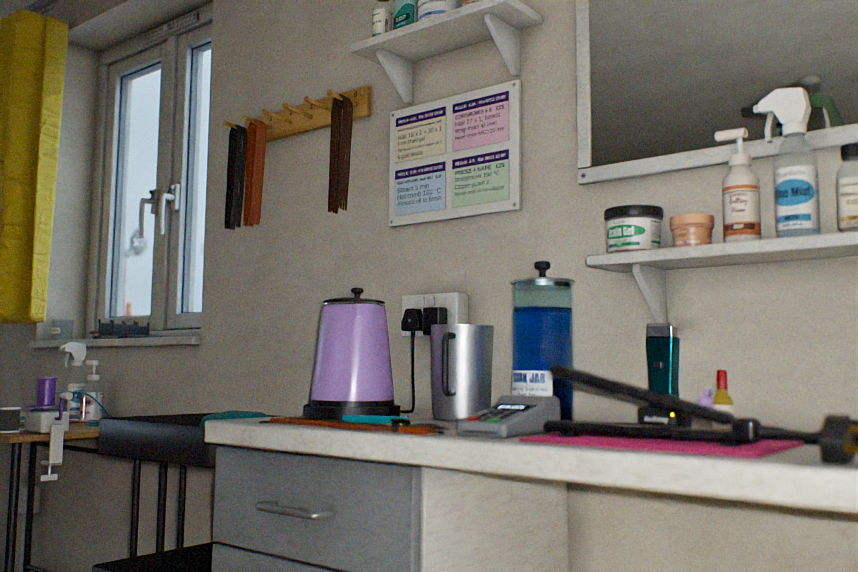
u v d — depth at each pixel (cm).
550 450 97.9
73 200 294.1
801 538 122.5
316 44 201.7
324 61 199.3
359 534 119.1
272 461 132.5
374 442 115.9
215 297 218.9
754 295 129.8
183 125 268.0
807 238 113.2
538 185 157.2
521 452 100.4
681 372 136.3
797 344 125.1
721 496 84.8
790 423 124.8
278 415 198.9
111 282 291.8
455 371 144.2
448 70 174.1
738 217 122.7
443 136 171.6
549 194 155.5
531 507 135.6
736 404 130.1
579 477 95.2
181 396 224.8
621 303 144.2
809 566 121.4
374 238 183.6
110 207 293.4
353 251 187.5
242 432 134.5
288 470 129.9
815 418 122.6
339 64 195.8
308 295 195.8
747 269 130.9
